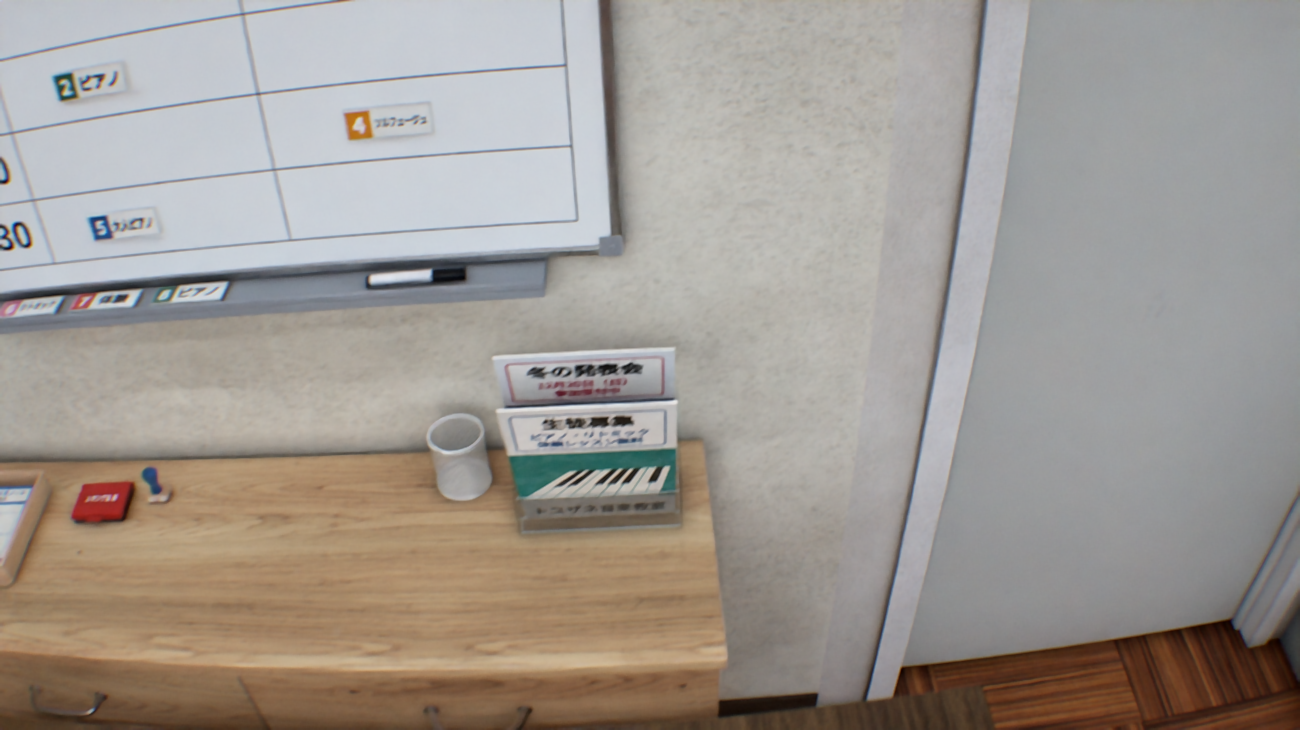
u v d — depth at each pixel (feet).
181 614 4.338
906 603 6.131
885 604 6.186
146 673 4.227
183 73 3.832
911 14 3.890
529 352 4.863
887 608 6.169
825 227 4.505
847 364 4.990
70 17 3.611
